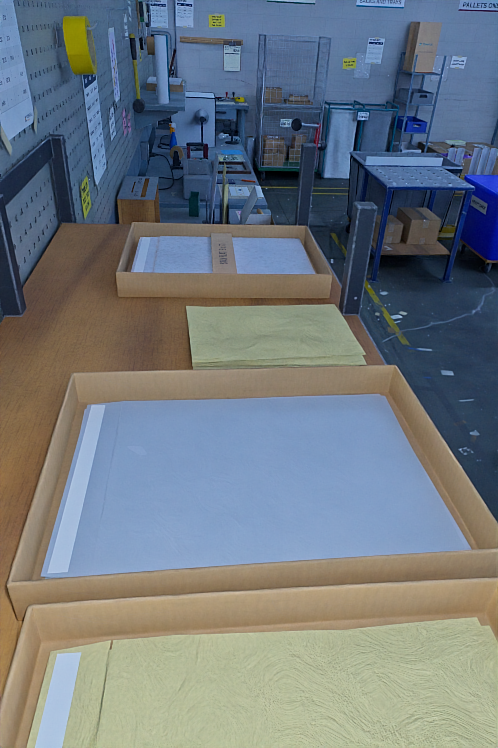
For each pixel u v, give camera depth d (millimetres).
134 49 2581
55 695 365
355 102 7719
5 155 918
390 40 7363
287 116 7725
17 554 435
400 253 4570
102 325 853
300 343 746
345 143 7525
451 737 352
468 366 3545
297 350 732
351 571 451
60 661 384
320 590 420
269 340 752
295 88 7549
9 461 588
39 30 1154
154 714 356
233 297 958
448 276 4708
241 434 618
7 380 715
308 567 442
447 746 347
